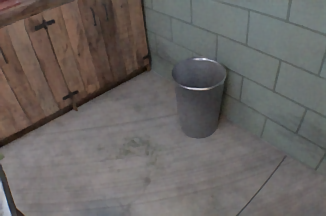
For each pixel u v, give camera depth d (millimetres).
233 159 1269
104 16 1589
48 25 1343
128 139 1469
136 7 1740
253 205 1005
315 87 958
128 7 1695
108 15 1608
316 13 838
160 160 1315
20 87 1341
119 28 1706
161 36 1792
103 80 1771
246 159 1255
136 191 1146
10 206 281
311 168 1117
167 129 1521
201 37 1449
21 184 1158
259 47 1136
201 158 1302
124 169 1273
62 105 1598
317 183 1028
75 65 1567
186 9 1453
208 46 1432
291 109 1110
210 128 1395
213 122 1379
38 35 1322
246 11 1116
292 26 948
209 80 1484
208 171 1221
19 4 1235
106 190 1154
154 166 1281
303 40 929
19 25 1223
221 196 1078
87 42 1571
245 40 1192
